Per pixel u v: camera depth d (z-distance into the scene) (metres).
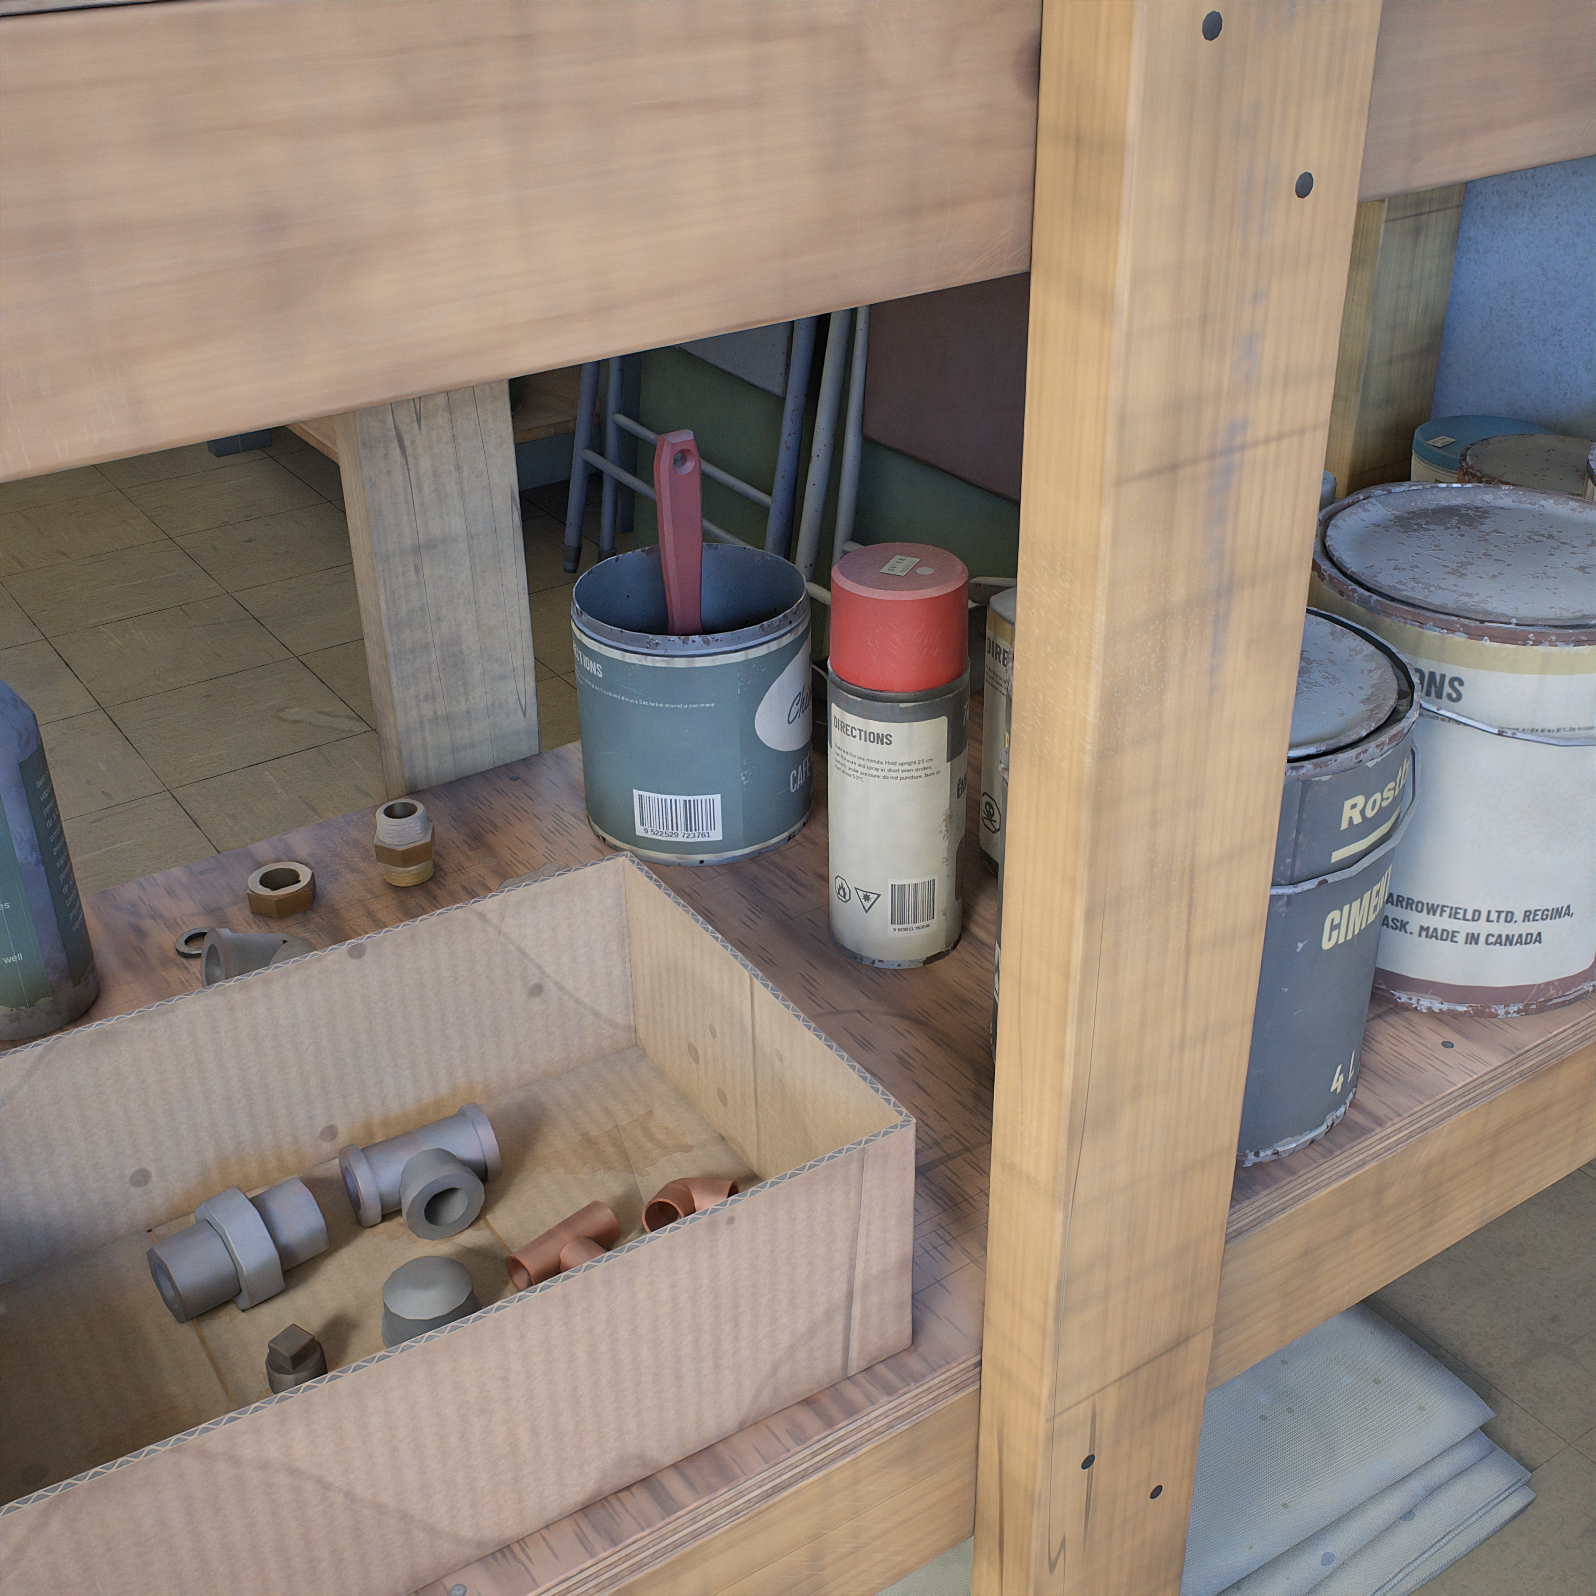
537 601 2.396
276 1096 0.791
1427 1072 0.870
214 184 0.393
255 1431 0.569
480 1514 0.637
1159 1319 0.721
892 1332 0.719
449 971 0.810
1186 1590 1.075
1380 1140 0.841
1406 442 1.497
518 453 2.488
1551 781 0.842
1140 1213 0.683
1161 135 0.482
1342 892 0.763
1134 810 0.587
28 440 0.393
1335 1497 1.131
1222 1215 0.716
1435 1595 1.130
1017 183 0.511
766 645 0.984
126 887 1.023
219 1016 0.760
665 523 0.967
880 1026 0.907
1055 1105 0.635
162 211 0.390
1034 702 0.580
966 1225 0.788
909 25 0.472
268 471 2.818
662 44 0.437
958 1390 0.732
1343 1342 1.234
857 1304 0.701
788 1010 0.737
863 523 2.000
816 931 0.977
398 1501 0.613
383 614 1.051
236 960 0.894
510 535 1.075
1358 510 0.928
